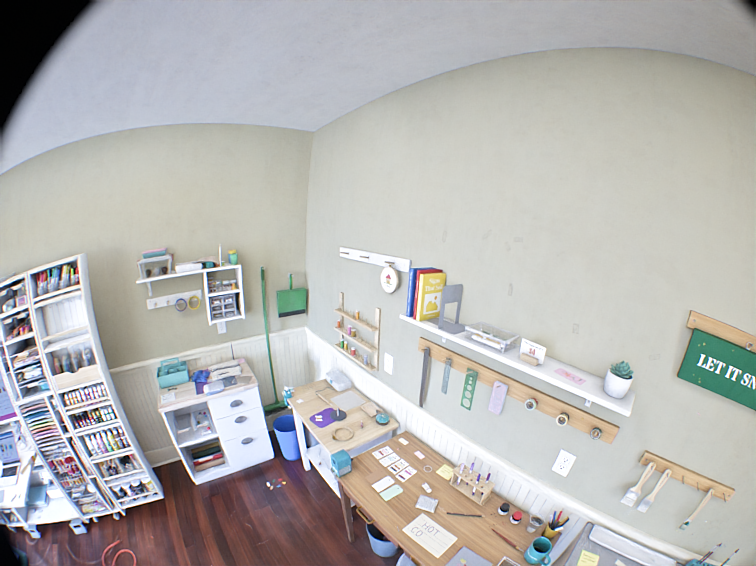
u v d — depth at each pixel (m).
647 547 0.644
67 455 0.647
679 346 0.597
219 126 1.318
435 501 1.110
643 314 0.671
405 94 1.128
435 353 1.297
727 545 0.374
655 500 0.655
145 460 1.183
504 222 0.952
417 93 1.077
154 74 0.478
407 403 1.506
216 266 1.569
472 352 1.168
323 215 1.869
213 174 1.442
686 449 0.583
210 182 1.449
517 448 1.079
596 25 0.390
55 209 0.575
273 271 2.036
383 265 1.454
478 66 0.829
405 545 0.896
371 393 1.805
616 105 0.552
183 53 0.451
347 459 1.192
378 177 1.383
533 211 0.864
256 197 1.738
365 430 1.522
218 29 0.411
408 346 1.452
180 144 1.173
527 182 0.852
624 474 0.751
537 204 0.848
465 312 1.157
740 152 0.309
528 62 0.690
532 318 0.950
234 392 1.622
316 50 0.731
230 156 1.476
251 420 1.782
